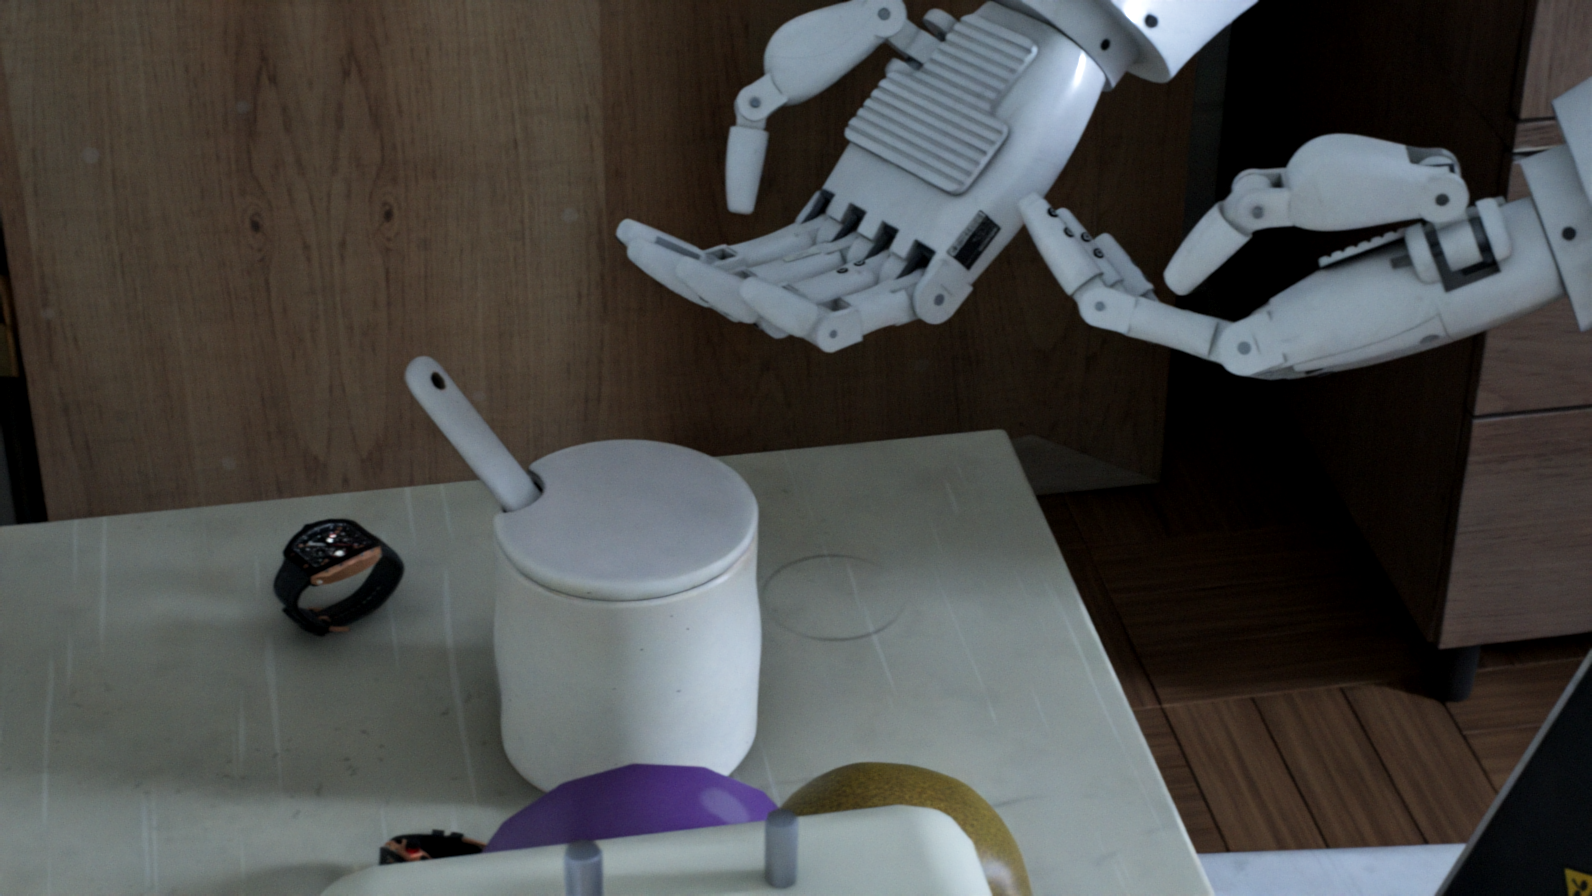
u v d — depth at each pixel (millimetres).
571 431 2329
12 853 941
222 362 2240
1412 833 2105
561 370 2298
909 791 851
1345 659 2275
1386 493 2195
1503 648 2289
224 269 2199
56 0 2064
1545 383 2016
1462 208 846
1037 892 929
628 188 2224
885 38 991
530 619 932
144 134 2130
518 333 2273
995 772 978
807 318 919
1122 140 2280
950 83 967
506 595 940
